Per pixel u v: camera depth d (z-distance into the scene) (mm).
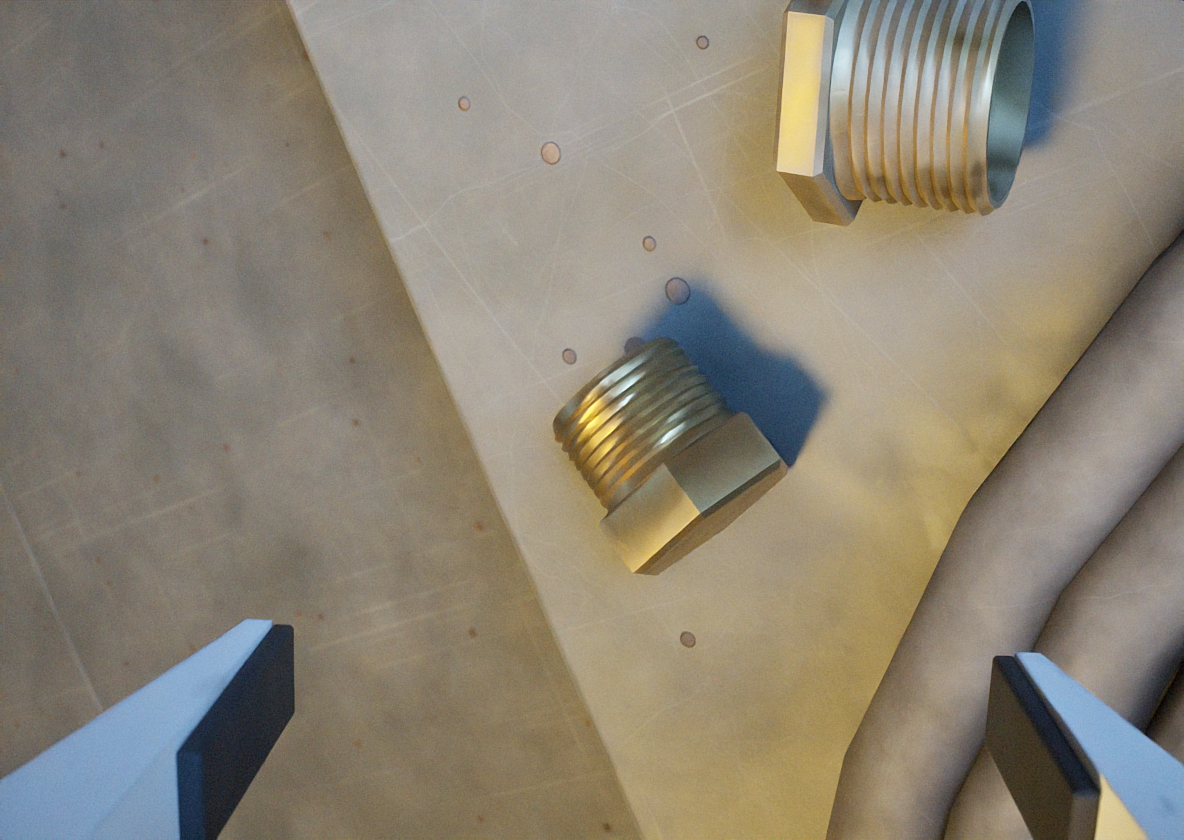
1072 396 197
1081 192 238
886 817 223
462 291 299
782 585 283
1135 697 203
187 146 644
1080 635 202
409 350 617
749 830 301
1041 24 234
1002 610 206
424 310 304
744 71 260
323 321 633
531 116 281
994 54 209
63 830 98
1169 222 233
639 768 309
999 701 142
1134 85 230
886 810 223
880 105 215
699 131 267
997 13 212
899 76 213
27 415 738
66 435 728
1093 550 201
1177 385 187
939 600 212
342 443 646
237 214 640
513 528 308
